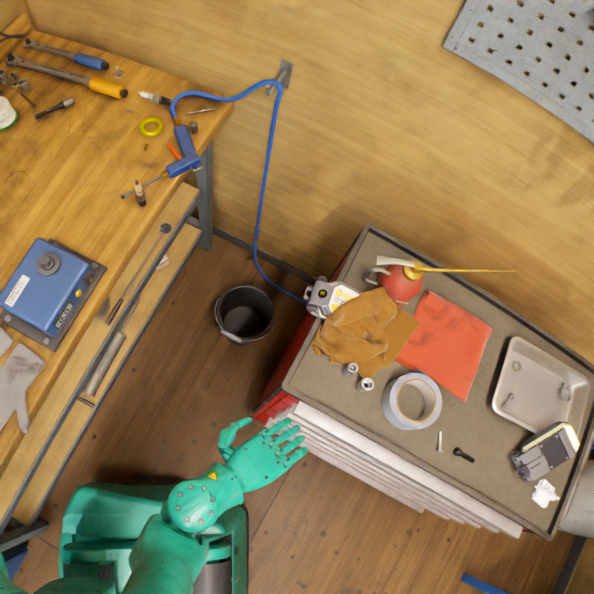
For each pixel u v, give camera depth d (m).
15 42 1.067
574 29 0.471
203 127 1.030
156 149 1.020
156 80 1.053
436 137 0.878
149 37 1.006
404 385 0.883
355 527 1.747
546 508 0.845
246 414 1.811
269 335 1.859
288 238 1.649
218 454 1.787
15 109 1.042
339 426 0.905
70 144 1.023
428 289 0.913
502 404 0.871
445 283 0.915
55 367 0.942
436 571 1.719
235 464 0.708
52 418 1.336
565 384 0.868
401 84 0.800
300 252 1.700
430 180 1.008
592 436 0.914
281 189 1.383
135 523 1.381
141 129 1.019
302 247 1.657
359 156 1.068
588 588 1.509
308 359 0.889
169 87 1.049
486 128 0.779
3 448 0.916
